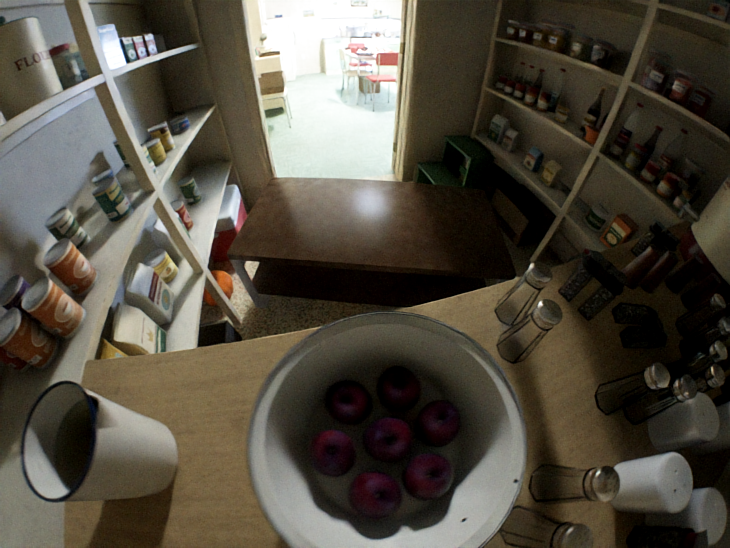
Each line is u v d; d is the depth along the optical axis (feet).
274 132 9.817
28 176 1.230
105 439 0.444
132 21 2.418
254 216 3.914
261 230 3.697
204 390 0.940
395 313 0.902
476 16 4.131
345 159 8.047
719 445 0.437
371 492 0.600
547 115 4.083
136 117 2.954
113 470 0.430
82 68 1.486
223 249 4.966
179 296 2.884
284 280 4.245
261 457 0.595
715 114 1.559
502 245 3.522
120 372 0.936
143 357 1.005
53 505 0.485
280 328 4.243
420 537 0.521
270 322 4.312
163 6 2.753
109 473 0.415
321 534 0.497
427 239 3.580
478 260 3.330
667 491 0.371
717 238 1.045
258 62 9.249
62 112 1.497
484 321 1.177
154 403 0.870
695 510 0.289
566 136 4.422
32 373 0.891
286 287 4.153
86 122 1.924
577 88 3.753
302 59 17.984
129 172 2.513
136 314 2.069
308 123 10.365
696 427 0.479
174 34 3.195
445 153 6.356
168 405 0.875
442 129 6.219
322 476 0.747
